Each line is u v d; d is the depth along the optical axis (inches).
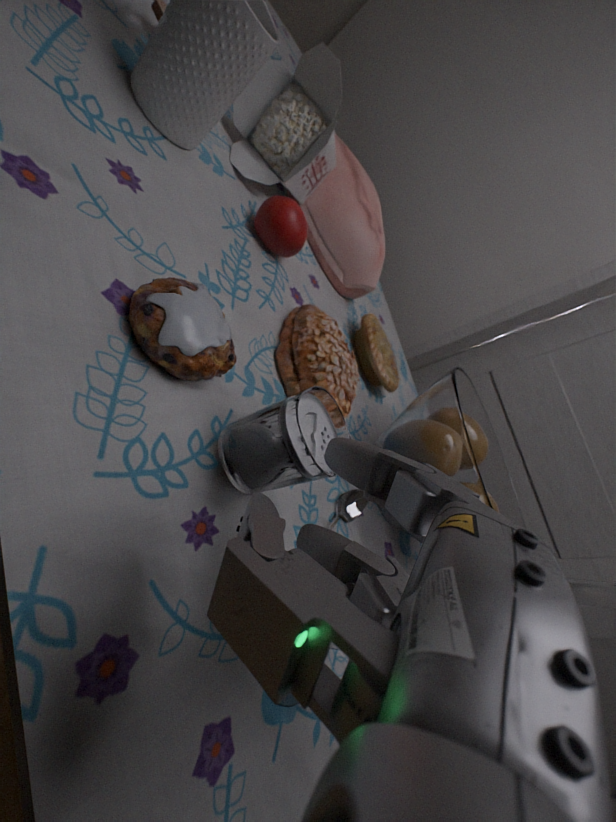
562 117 29.19
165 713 6.28
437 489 5.23
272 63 14.54
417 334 36.94
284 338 13.39
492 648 2.52
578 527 34.54
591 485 33.88
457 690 2.28
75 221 7.98
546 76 29.79
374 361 18.83
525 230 30.93
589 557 34.07
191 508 8.07
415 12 36.41
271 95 15.03
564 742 1.99
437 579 3.15
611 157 27.38
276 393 12.36
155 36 10.07
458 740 2.06
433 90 35.47
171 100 10.79
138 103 11.13
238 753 7.13
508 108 31.53
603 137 27.64
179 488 7.98
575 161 28.73
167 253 10.11
